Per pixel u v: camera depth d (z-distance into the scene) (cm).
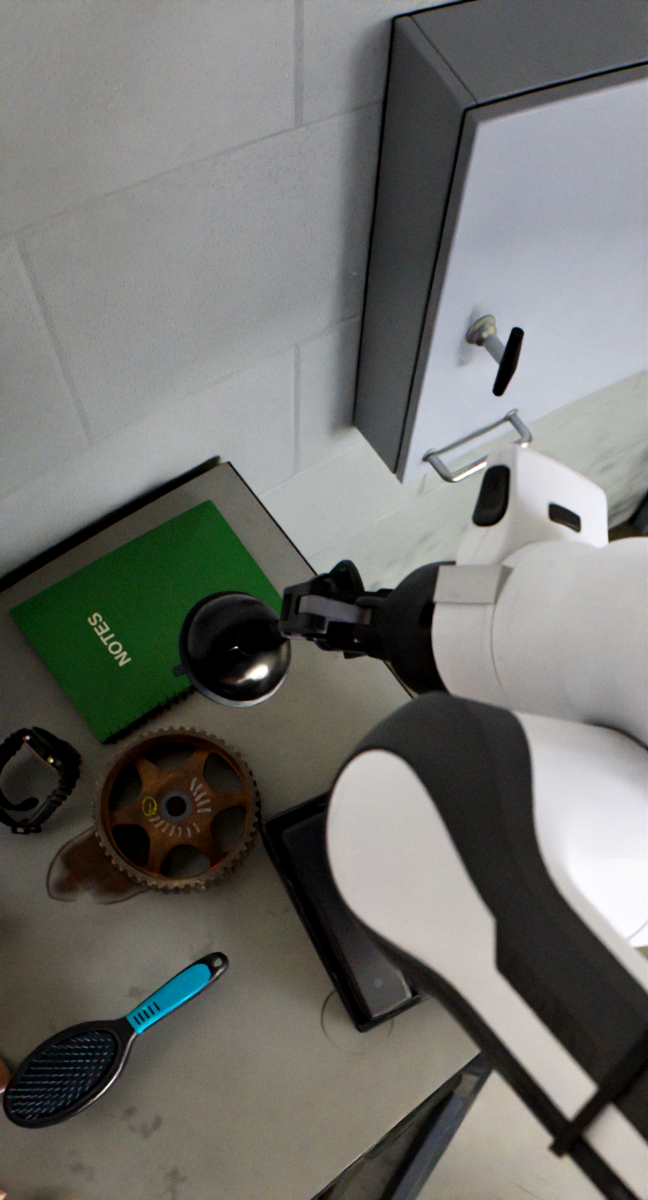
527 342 71.3
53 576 65.6
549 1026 26.4
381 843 27.7
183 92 38.3
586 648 31.9
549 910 26.2
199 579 69.4
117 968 68.9
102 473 62.0
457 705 27.9
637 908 34.2
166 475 68.1
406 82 44.5
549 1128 28.1
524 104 44.7
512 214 53.3
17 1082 61.1
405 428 74.3
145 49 35.0
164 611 68.4
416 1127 153.9
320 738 75.1
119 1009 69.0
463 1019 28.7
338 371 71.1
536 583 33.8
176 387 59.2
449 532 125.6
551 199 54.1
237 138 42.9
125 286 47.5
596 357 82.4
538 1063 27.4
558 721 32.0
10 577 64.8
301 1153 75.1
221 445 69.7
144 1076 69.9
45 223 40.1
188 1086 71.3
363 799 27.8
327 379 71.2
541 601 33.5
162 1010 67.0
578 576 32.0
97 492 63.6
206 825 68.7
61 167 37.7
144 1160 69.9
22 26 30.6
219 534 69.8
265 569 72.6
